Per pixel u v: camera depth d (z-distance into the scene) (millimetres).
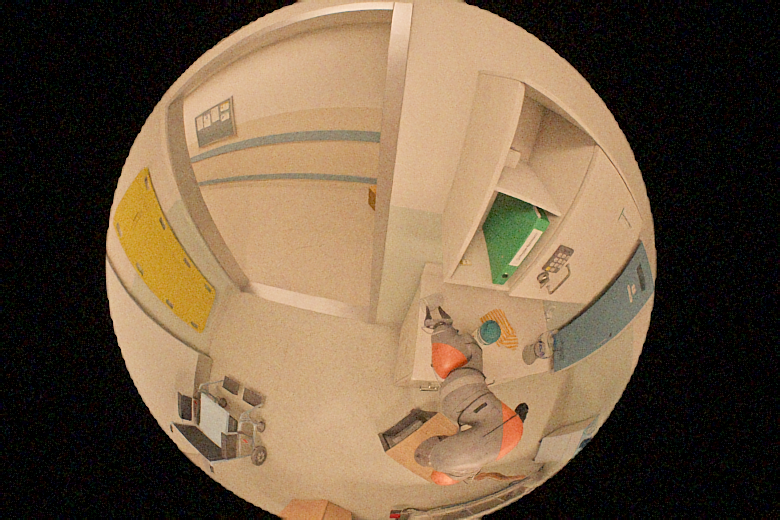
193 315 1264
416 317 1122
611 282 908
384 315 1741
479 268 719
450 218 713
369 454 1165
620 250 330
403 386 1443
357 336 1837
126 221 307
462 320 1024
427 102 501
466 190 554
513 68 276
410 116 555
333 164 2708
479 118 423
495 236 704
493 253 707
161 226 785
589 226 346
